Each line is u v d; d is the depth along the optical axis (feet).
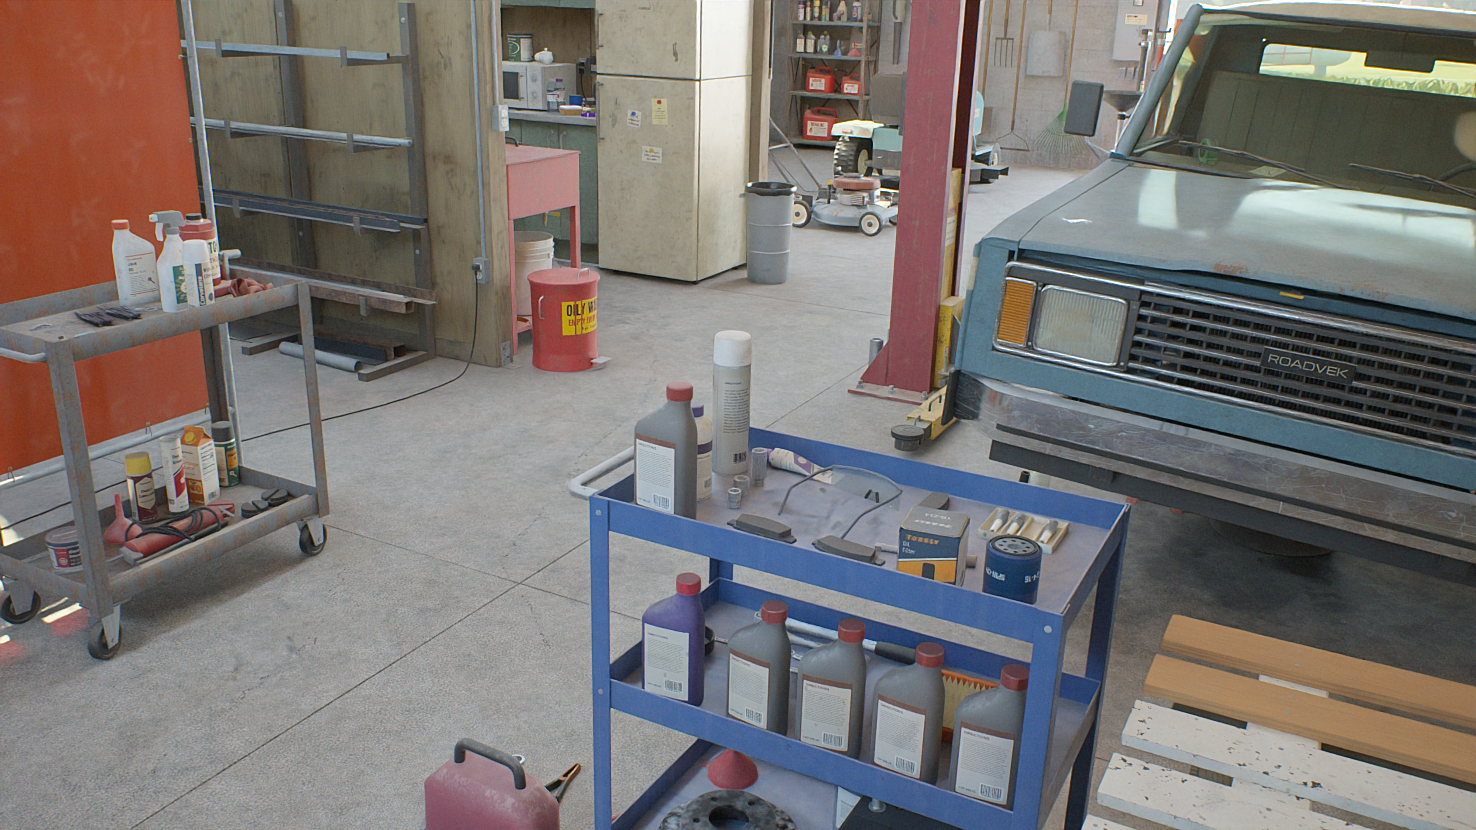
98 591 9.754
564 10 25.208
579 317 17.622
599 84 22.506
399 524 12.680
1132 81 38.798
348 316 19.084
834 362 18.614
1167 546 12.648
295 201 17.997
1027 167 40.417
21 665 9.926
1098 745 9.247
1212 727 5.085
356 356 18.206
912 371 17.115
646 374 17.796
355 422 15.559
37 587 11.186
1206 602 11.492
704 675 6.860
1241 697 5.311
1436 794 4.692
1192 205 11.233
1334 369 9.118
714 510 6.449
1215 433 10.298
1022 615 5.217
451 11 16.499
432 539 12.359
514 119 24.272
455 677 9.921
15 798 8.331
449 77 16.827
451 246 17.664
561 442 15.068
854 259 25.817
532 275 17.714
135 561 10.482
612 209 23.307
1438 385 8.830
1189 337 9.581
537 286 17.505
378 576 11.564
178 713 9.338
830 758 5.929
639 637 10.605
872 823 6.253
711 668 6.932
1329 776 4.783
